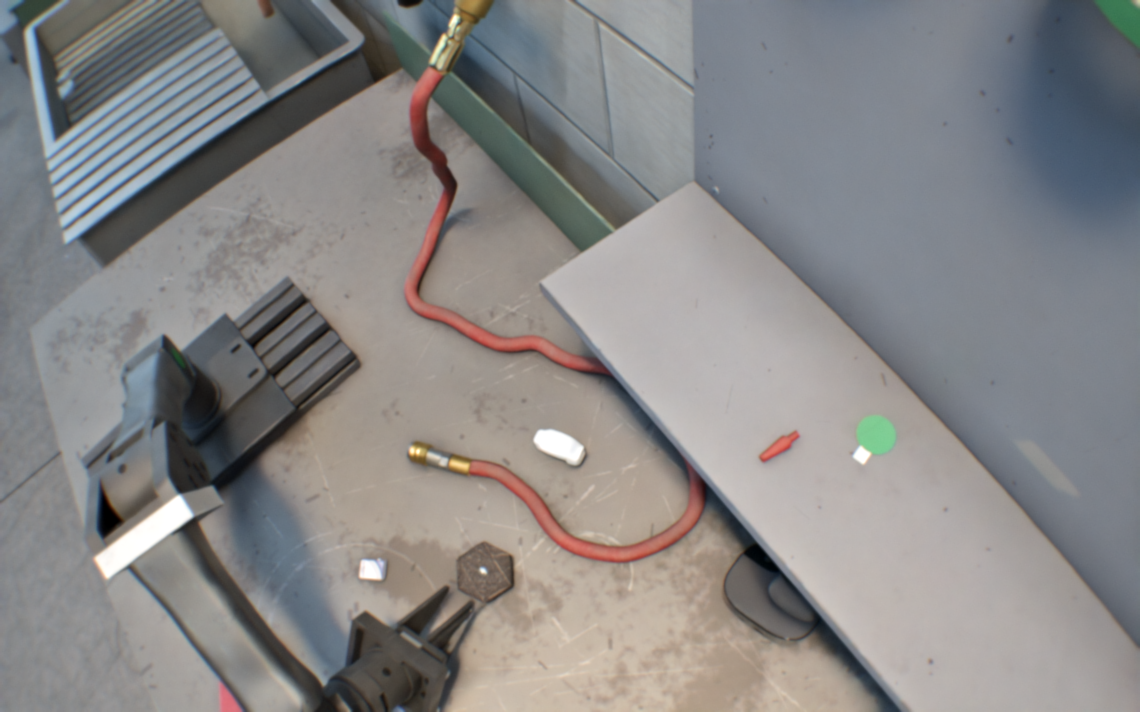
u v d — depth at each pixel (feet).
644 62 2.300
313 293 3.397
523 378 3.075
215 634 1.716
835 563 1.774
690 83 2.156
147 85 4.259
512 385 3.066
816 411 1.963
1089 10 0.895
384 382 3.141
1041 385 1.476
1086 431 1.406
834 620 1.711
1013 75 1.110
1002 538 1.732
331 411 3.108
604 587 2.657
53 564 6.033
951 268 1.554
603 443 2.910
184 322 3.424
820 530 1.818
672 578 2.643
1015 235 1.324
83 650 5.621
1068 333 1.323
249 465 3.036
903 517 1.801
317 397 3.103
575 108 2.951
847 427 1.931
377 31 4.800
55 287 7.613
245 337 3.171
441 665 2.264
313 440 3.056
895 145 1.492
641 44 2.246
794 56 1.599
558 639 2.589
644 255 2.247
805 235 2.003
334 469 2.986
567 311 2.190
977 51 1.150
